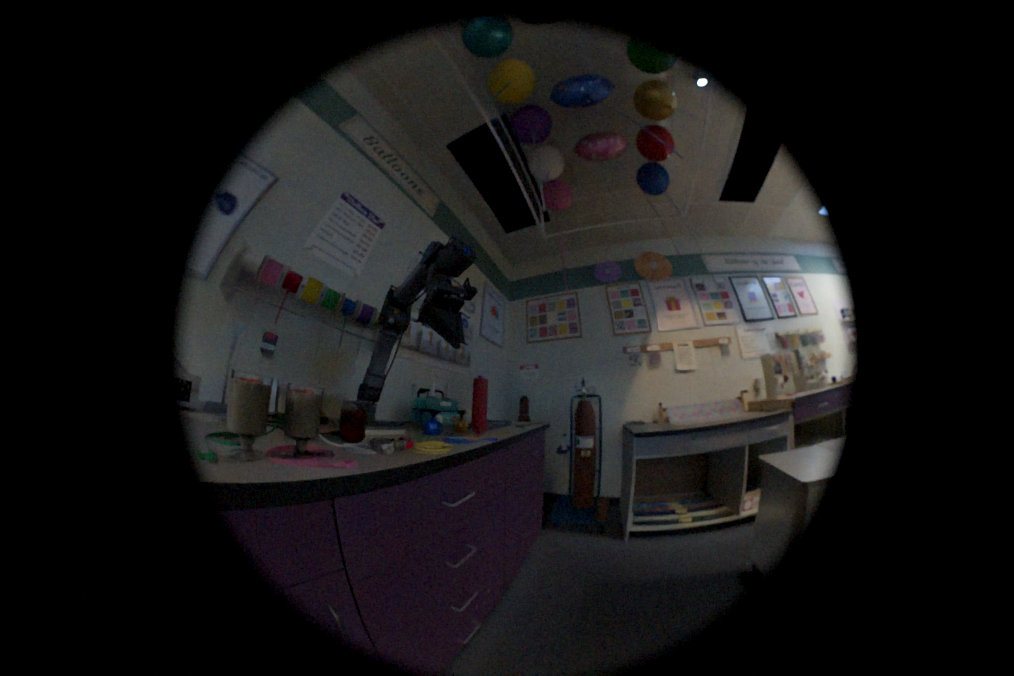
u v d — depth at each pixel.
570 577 0.630
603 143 0.710
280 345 0.418
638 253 1.853
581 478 1.274
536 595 0.526
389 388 0.872
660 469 1.282
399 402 0.917
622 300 1.818
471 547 0.393
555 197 1.193
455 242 0.348
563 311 2.067
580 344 1.909
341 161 0.506
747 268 1.207
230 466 0.068
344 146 0.486
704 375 1.315
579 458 1.332
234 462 0.078
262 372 0.350
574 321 1.987
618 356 1.721
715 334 1.330
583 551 0.837
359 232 0.701
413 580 0.224
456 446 0.476
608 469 1.489
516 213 1.709
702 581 0.324
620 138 0.676
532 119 0.645
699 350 1.382
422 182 1.052
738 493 0.633
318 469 0.170
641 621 0.265
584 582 0.578
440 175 1.241
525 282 2.389
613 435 1.560
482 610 0.354
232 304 0.245
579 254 2.171
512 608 0.448
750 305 1.165
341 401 0.632
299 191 0.381
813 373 0.578
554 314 2.103
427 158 1.073
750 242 1.202
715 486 0.913
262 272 0.287
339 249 0.619
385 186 0.794
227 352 0.236
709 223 1.330
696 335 1.421
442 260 0.361
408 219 0.993
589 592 0.505
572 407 1.646
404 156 0.870
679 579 0.404
